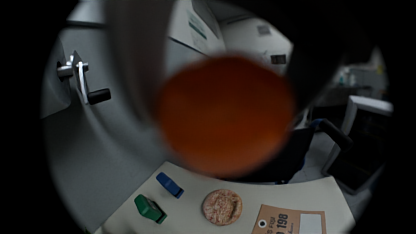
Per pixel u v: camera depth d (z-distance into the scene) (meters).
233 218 0.074
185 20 0.341
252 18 0.964
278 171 0.271
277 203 0.079
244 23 1.073
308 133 0.183
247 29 1.118
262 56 1.179
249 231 0.051
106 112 0.102
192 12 0.395
